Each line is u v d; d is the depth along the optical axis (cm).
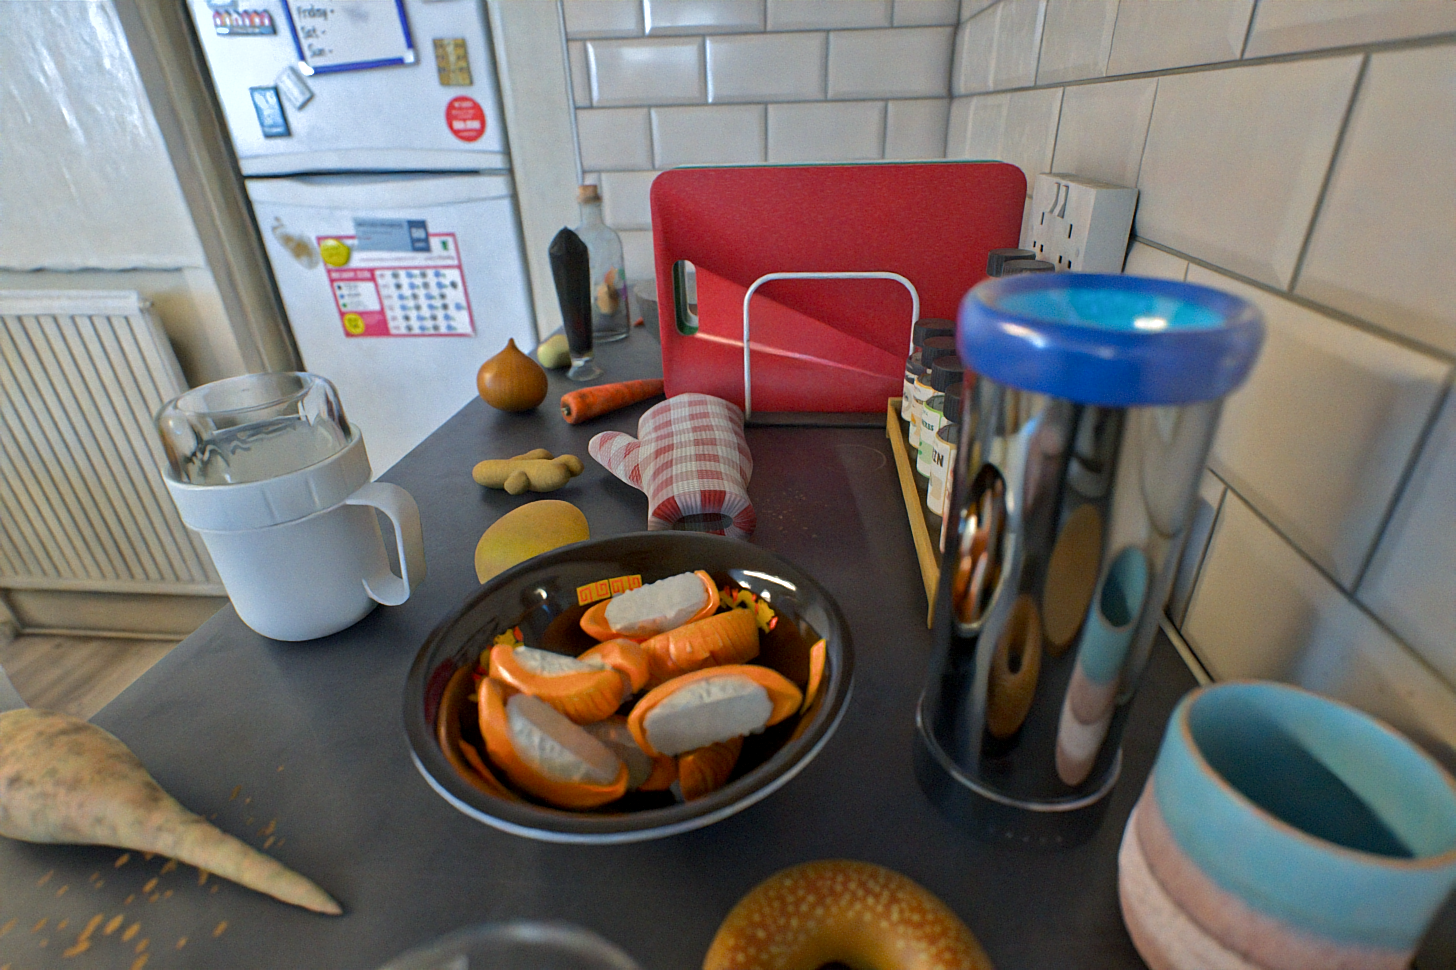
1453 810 20.8
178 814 30.4
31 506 161.6
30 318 139.6
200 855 29.4
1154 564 24.1
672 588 38.3
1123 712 27.8
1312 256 31.5
